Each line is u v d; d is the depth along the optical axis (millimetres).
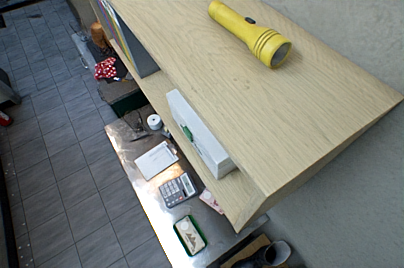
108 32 923
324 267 798
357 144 395
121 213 1826
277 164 250
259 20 384
